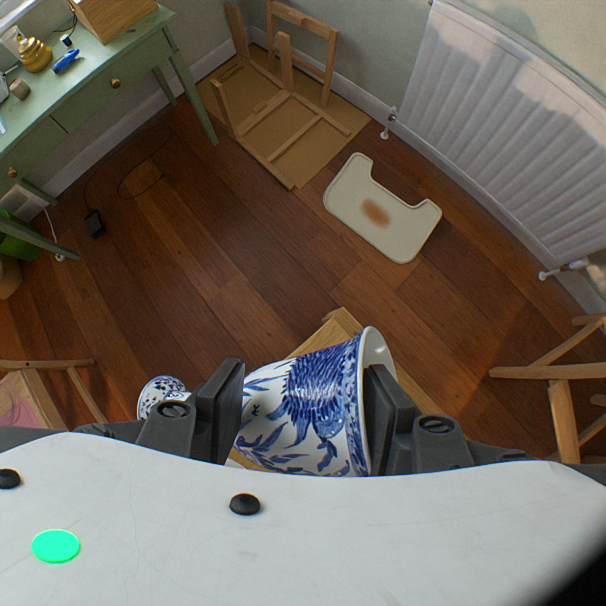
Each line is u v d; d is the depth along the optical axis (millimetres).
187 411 69
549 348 672
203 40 1593
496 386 698
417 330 900
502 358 738
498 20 569
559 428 358
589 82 415
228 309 1124
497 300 842
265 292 1121
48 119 844
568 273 707
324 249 1139
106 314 1226
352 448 66
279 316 1066
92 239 1425
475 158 865
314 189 1266
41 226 1550
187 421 61
